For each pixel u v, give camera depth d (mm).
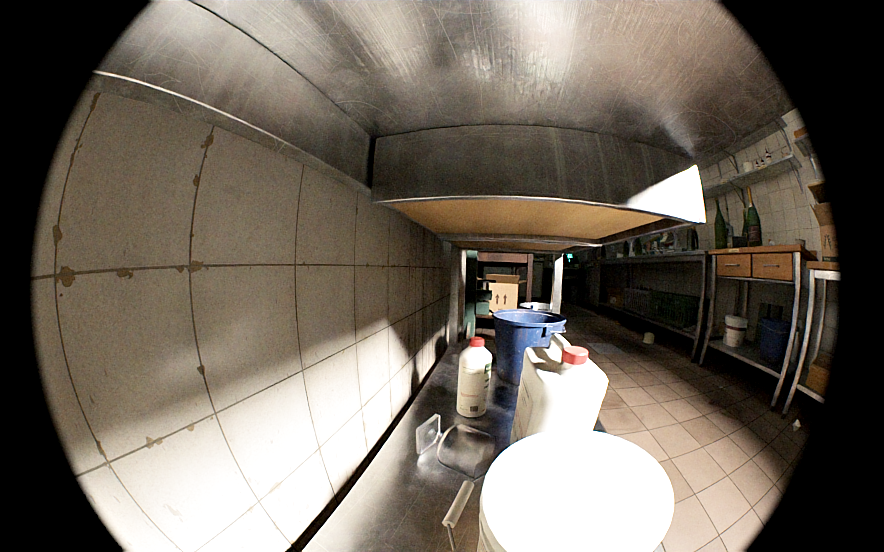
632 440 565
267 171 217
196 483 95
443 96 224
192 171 122
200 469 109
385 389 583
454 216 488
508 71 168
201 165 130
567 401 306
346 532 222
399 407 680
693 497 182
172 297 121
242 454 171
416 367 839
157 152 77
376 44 134
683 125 135
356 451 426
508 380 801
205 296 158
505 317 967
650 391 859
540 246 950
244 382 200
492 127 280
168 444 84
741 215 715
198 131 112
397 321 655
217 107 88
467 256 1625
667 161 210
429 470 398
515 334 753
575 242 637
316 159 218
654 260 1672
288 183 255
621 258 2340
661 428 558
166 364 108
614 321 2624
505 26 107
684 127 137
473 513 282
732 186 686
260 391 221
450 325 1271
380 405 552
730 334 701
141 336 85
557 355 423
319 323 342
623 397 879
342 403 395
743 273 544
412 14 100
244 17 50
